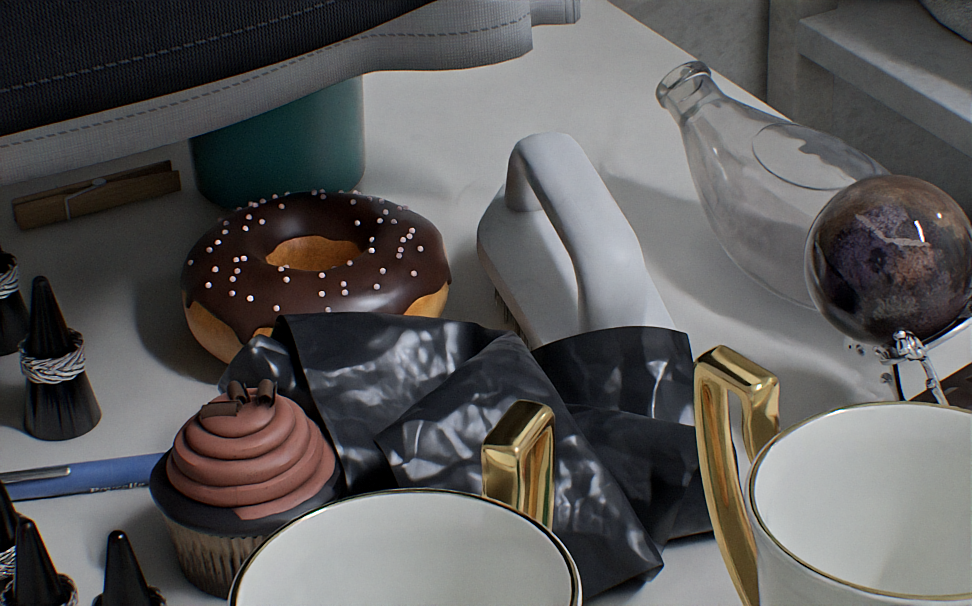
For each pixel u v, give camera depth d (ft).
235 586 1.828
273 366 2.533
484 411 2.387
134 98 2.292
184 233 3.131
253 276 2.756
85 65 2.249
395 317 2.590
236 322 2.739
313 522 1.908
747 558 2.102
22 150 2.630
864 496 2.049
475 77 3.521
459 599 1.962
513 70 3.538
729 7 4.057
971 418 2.000
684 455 2.429
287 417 2.403
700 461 2.073
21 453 2.690
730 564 2.099
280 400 2.426
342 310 2.728
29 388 2.697
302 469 2.392
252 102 2.751
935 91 3.716
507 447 1.920
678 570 2.457
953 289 2.489
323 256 2.914
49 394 2.685
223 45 2.313
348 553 1.933
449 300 2.954
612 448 2.462
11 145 2.621
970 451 2.006
